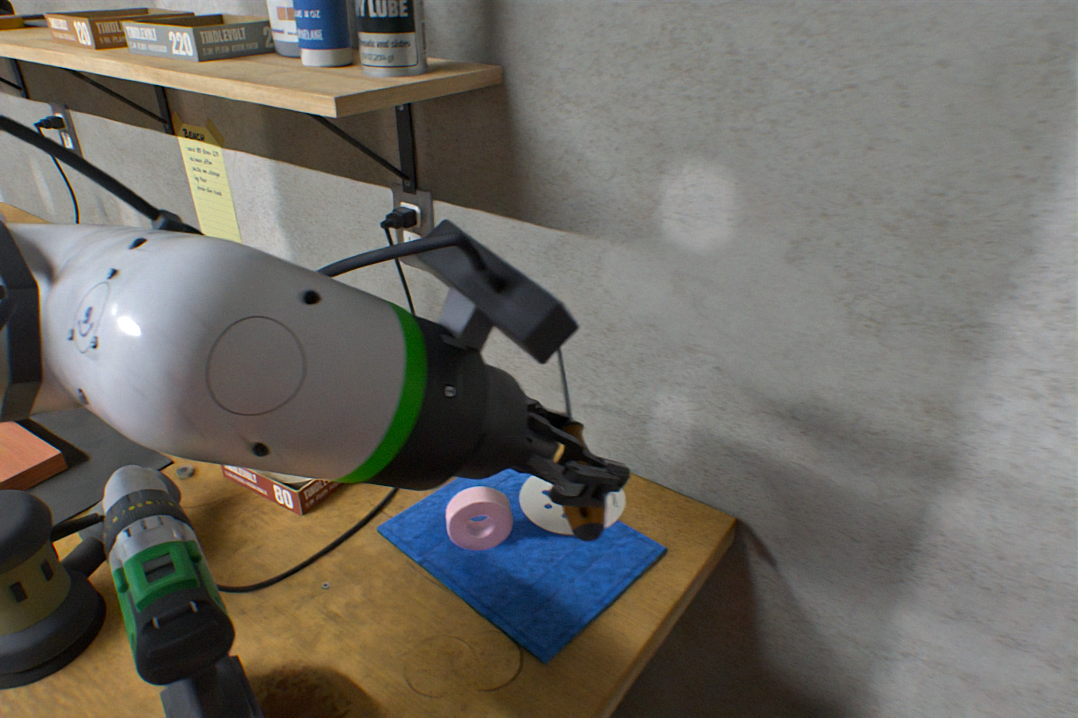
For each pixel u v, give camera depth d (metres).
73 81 1.391
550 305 0.376
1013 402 0.619
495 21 0.773
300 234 1.146
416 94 0.699
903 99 0.577
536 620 0.702
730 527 0.822
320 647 0.680
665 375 0.830
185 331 0.283
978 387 0.632
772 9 0.607
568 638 0.684
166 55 0.833
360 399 0.344
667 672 1.044
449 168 0.899
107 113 1.361
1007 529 0.667
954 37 0.541
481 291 0.405
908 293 0.635
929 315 0.632
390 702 0.631
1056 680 0.697
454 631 0.696
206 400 0.295
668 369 0.824
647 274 0.789
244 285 0.305
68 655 0.661
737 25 0.629
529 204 0.847
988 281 0.593
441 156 0.899
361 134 0.969
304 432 0.332
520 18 0.754
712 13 0.638
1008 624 0.703
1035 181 0.547
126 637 0.688
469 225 0.918
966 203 0.580
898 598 0.765
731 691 0.979
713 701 1.009
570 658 0.670
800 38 0.604
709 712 1.024
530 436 0.469
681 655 1.010
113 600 0.727
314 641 0.686
